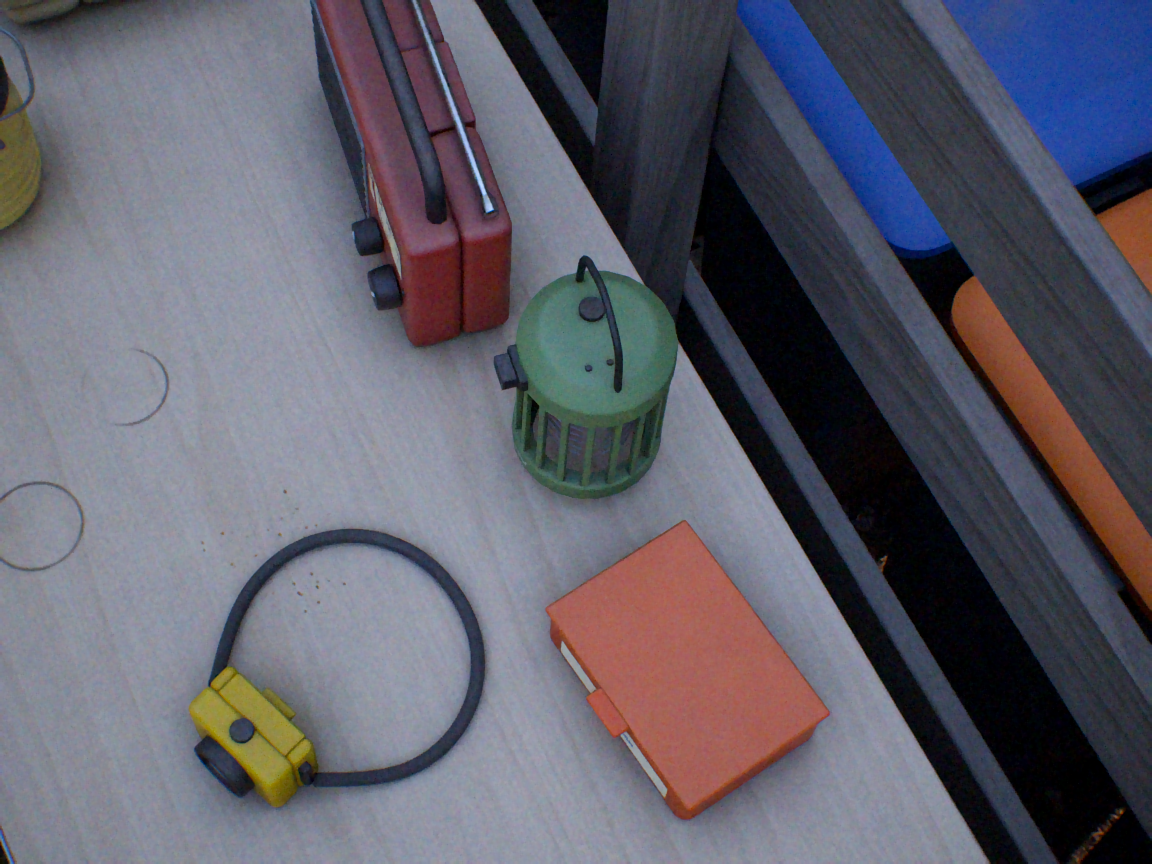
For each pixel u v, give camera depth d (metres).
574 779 1.160
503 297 1.236
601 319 1.117
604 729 1.173
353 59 1.209
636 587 1.166
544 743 1.168
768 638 1.156
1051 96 1.490
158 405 1.248
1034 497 1.210
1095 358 1.054
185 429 1.242
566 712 1.176
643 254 1.519
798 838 1.151
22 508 1.217
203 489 1.226
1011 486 1.214
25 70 1.346
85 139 1.326
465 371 1.265
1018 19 1.518
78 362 1.259
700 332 1.624
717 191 1.784
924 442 1.303
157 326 1.271
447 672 1.184
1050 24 1.517
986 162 1.075
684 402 1.262
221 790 1.151
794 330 1.754
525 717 1.174
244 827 1.142
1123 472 1.077
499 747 1.167
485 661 1.188
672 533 1.181
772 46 1.514
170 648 1.184
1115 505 1.364
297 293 1.284
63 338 1.265
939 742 1.507
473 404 1.256
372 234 1.239
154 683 1.175
